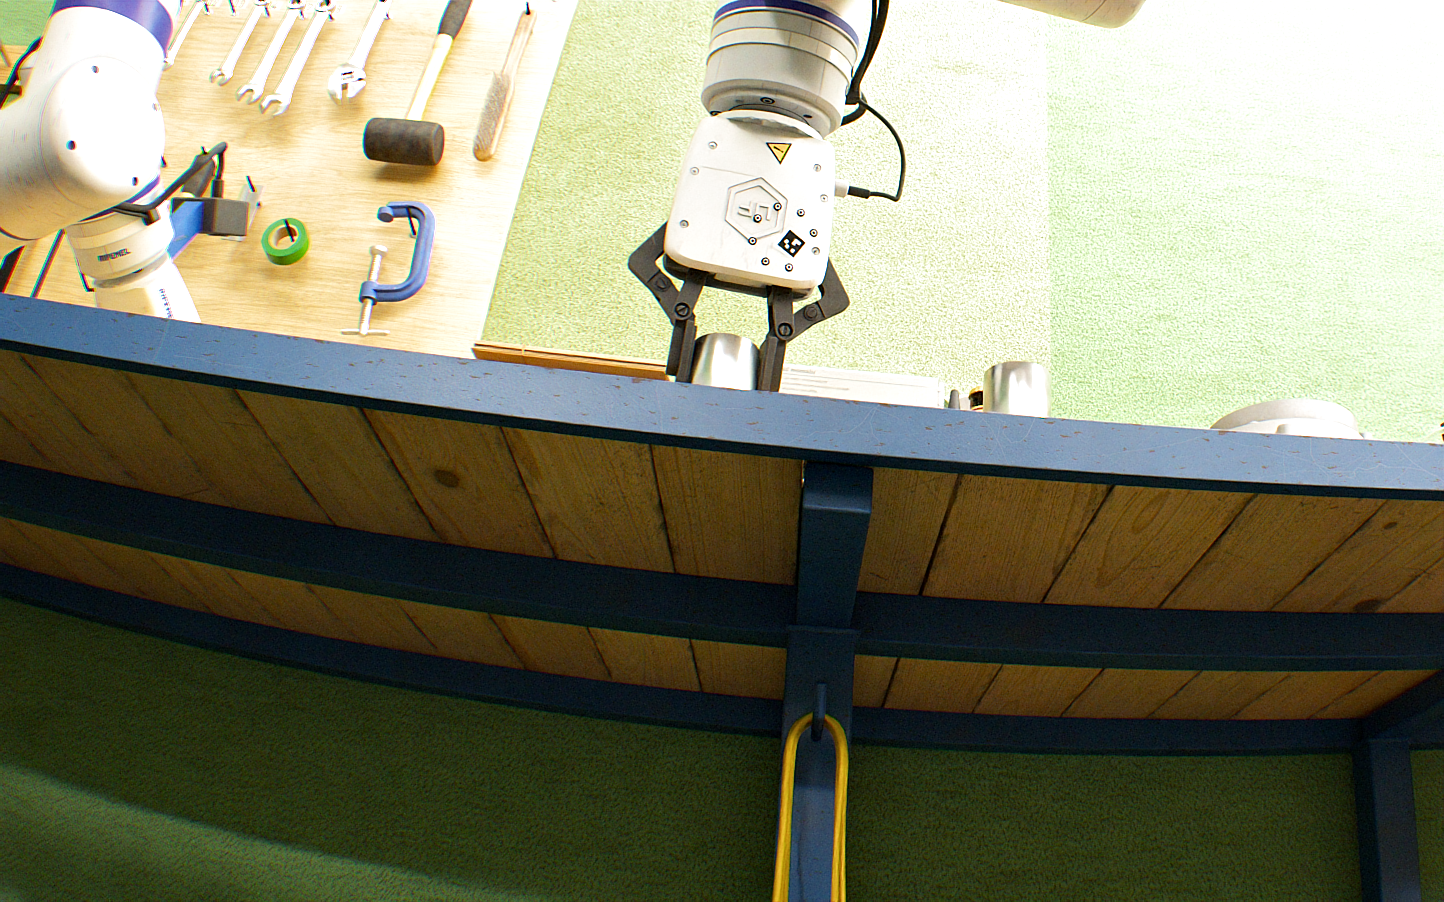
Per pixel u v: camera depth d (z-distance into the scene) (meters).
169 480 0.807
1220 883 1.207
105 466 0.795
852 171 1.645
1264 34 1.940
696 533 0.827
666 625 0.880
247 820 1.038
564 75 1.652
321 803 1.071
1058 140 1.738
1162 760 1.277
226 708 1.097
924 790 1.217
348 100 1.542
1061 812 1.228
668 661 1.107
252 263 1.379
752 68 0.759
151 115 0.691
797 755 0.831
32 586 1.068
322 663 1.120
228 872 1.001
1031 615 0.928
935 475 0.740
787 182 0.764
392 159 1.459
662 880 1.112
